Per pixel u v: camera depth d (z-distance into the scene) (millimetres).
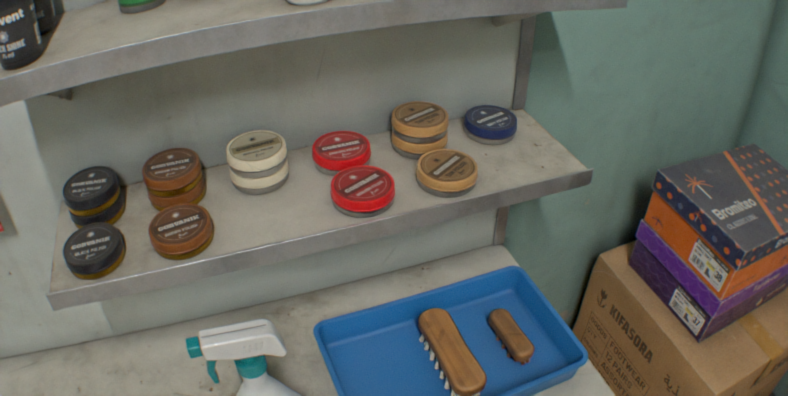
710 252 909
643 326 1061
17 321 754
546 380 754
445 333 825
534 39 844
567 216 1120
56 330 794
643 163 1120
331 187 672
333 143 747
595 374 816
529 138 810
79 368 790
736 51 1039
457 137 807
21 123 599
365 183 679
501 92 852
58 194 674
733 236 855
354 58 733
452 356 792
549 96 921
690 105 1076
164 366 812
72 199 606
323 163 722
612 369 1185
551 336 862
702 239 925
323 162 721
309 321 900
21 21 408
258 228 648
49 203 675
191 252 600
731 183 976
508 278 938
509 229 1074
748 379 923
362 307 927
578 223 1147
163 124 684
